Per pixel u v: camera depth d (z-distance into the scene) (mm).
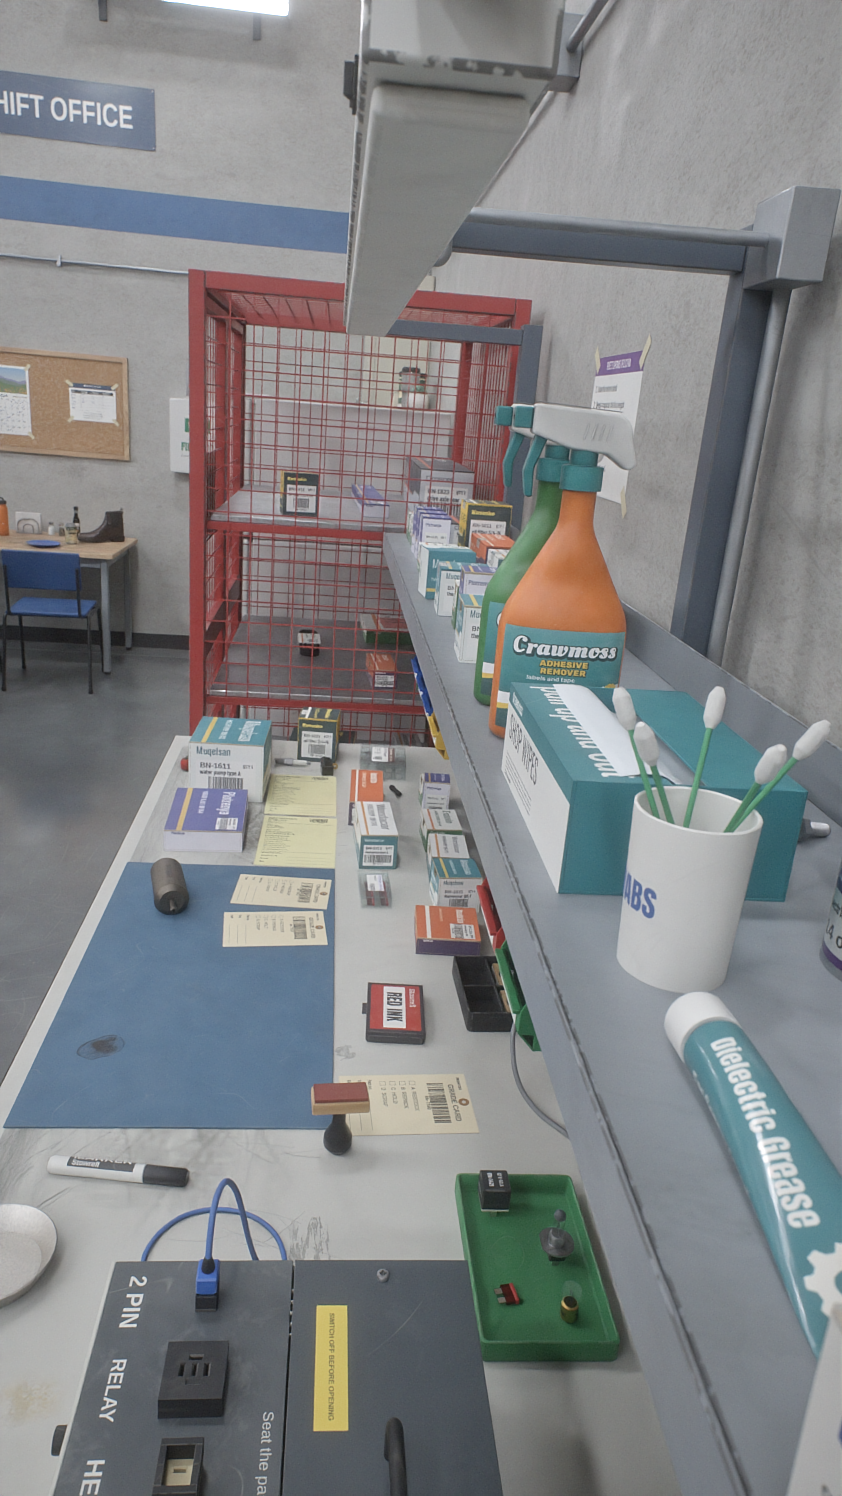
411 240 626
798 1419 278
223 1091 1130
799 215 843
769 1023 458
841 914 498
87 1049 1185
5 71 5619
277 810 1919
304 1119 1096
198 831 1711
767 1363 293
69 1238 929
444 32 346
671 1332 303
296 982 1351
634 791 550
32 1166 1009
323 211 5940
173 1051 1192
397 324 2007
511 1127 1113
